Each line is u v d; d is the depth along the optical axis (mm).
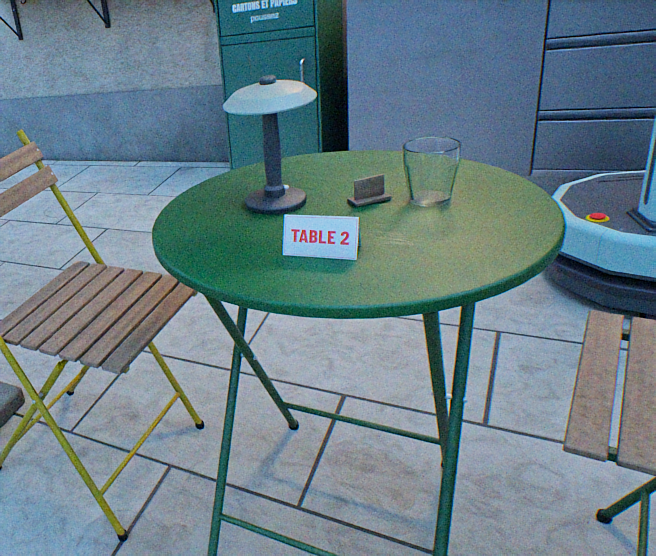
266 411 1658
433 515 1290
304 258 923
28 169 4082
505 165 2277
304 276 879
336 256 903
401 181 1090
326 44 2617
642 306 1640
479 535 1231
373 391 1642
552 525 1219
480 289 772
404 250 886
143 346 1238
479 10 2125
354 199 1045
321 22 2532
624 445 813
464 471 1369
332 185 1135
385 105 2420
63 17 3637
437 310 777
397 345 1784
